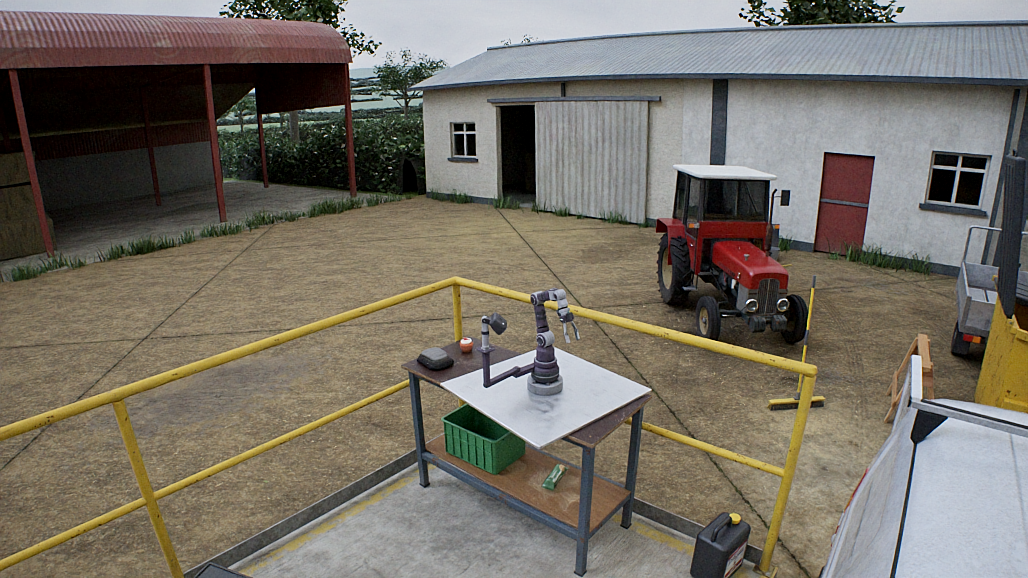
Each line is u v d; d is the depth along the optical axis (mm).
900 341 6398
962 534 1224
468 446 2956
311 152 22595
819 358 6051
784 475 2255
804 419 2144
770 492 3887
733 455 2413
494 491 2774
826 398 5169
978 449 1551
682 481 4102
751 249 6632
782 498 2279
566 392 2609
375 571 2535
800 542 3362
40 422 1755
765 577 2391
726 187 6860
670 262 7657
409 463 3356
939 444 1623
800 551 3284
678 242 7509
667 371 5926
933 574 1125
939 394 5079
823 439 4494
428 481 3202
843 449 4327
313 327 2642
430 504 3038
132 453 2041
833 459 4207
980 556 1143
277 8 24477
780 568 3165
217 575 1953
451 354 3080
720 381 5647
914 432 1697
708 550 2324
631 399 2523
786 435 4602
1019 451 1505
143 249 11957
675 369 5964
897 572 1192
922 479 1488
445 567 2571
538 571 2538
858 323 7031
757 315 6077
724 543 2296
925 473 1510
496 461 2864
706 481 4080
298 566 2543
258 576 2462
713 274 7137
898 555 1247
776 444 4483
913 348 4877
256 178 26633
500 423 2367
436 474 3312
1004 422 1511
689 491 3980
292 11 26199
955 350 5688
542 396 2579
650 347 6545
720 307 7788
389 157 19201
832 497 3761
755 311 6062
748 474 4120
